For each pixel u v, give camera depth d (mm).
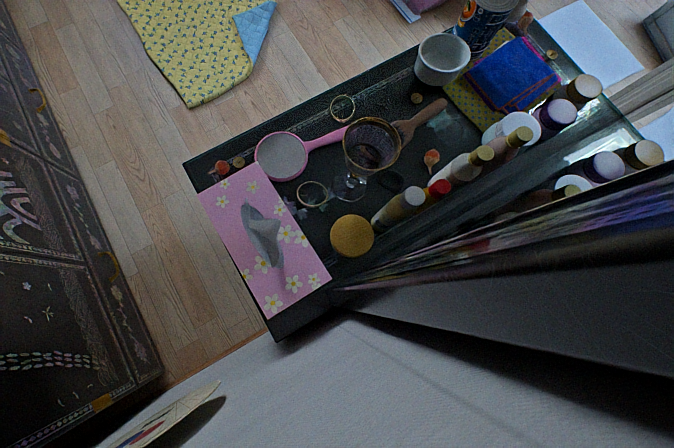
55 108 1454
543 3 1580
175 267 1282
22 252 751
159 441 370
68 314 789
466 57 612
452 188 544
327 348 347
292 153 612
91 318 867
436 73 612
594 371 102
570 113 581
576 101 609
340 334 381
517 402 107
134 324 1069
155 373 1031
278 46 1527
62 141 1289
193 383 829
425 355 186
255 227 422
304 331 591
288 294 444
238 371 568
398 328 270
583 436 82
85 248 1027
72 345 747
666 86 1156
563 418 91
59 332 729
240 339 1216
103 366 811
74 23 1564
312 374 281
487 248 118
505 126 566
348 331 372
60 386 654
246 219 482
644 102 1235
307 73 1491
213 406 391
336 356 294
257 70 1497
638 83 1233
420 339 216
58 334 723
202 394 369
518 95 616
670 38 1458
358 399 179
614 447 75
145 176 1374
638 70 1474
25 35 1549
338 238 486
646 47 1516
